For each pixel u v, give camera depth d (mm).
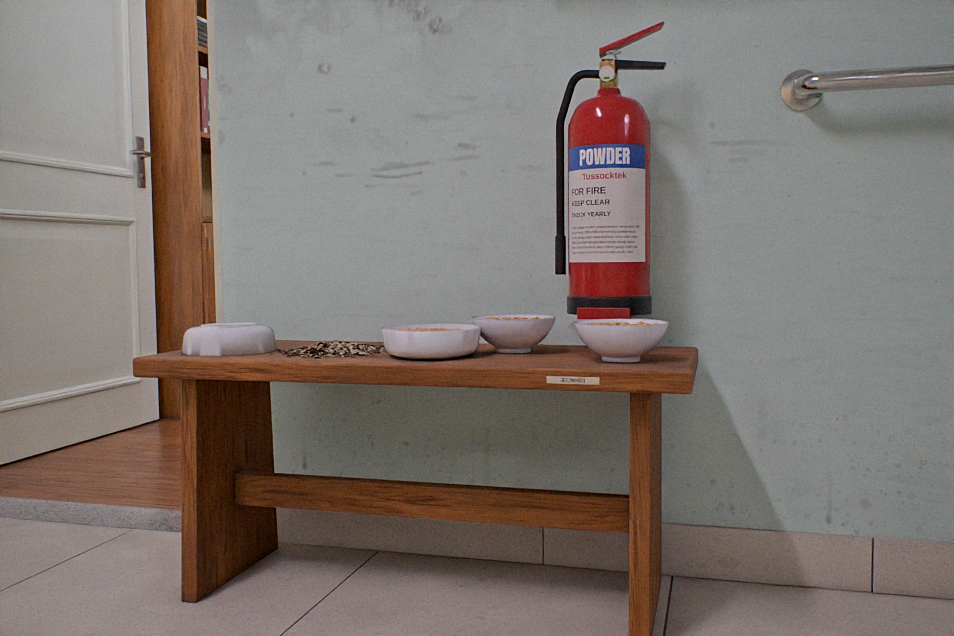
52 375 2787
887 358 1533
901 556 1538
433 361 1407
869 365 1541
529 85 1671
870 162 1520
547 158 1671
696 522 1639
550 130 1666
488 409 1735
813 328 1562
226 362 1458
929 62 1485
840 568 1566
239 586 1617
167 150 3292
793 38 1540
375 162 1765
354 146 1775
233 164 1851
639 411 1326
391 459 1797
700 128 1592
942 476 1521
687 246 1612
